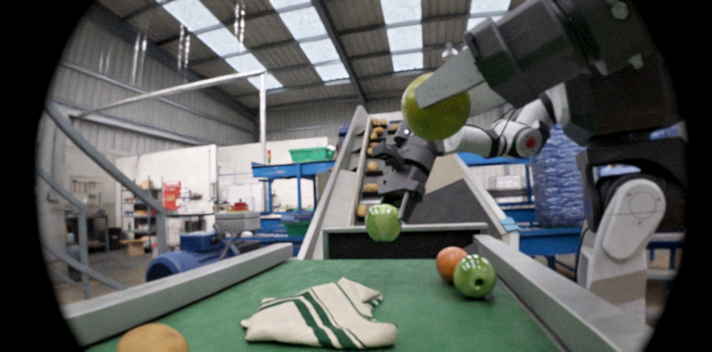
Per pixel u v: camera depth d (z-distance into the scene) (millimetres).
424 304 482
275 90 11636
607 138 465
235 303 517
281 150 9440
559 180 2590
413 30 8386
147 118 8084
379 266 777
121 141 7199
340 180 1950
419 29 8340
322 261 875
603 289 444
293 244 3044
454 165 1821
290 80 11039
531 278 423
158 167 6612
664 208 388
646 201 402
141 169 6734
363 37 8679
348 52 9386
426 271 700
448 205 1625
